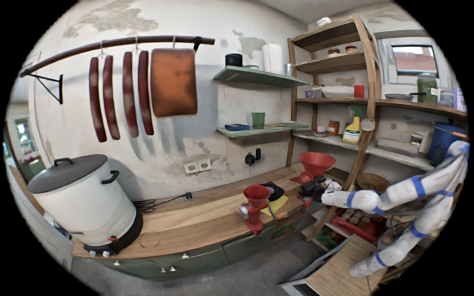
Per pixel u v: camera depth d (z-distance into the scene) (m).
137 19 0.293
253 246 0.633
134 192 0.575
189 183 0.721
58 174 0.169
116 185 0.371
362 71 0.568
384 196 0.203
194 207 0.601
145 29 0.345
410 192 0.122
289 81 0.627
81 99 0.331
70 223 0.136
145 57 0.265
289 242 0.887
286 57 0.748
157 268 0.339
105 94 0.247
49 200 0.103
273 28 0.623
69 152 0.349
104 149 0.453
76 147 0.369
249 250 0.643
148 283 0.340
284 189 0.742
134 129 0.321
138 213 0.449
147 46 0.395
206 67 0.562
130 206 0.409
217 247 0.454
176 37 0.275
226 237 0.411
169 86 0.324
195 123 0.636
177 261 0.378
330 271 0.227
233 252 0.553
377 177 0.604
